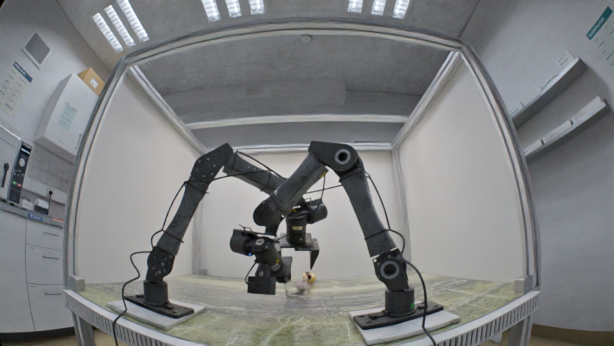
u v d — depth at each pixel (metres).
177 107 2.210
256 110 2.415
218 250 1.131
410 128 1.081
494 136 0.502
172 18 1.294
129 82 0.578
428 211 0.942
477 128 0.580
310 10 1.470
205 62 1.910
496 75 1.227
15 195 0.349
